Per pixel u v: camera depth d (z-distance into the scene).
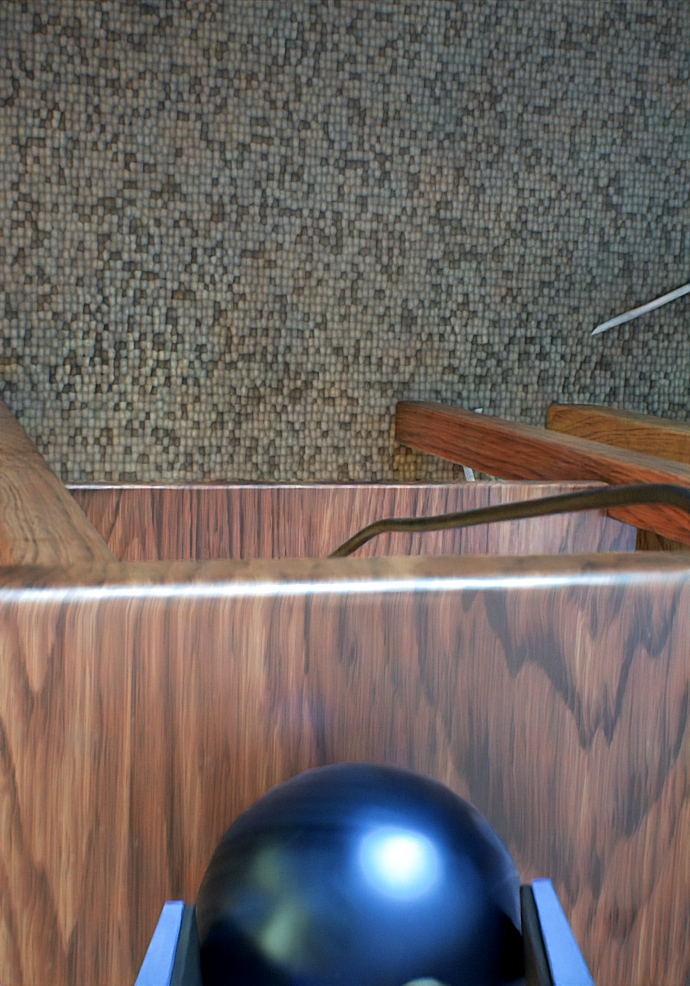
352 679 0.274
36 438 1.018
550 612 0.285
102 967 0.268
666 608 0.294
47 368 1.013
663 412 1.172
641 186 1.133
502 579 0.283
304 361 1.070
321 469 1.088
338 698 0.274
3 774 0.256
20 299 1.000
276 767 0.272
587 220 1.123
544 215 1.111
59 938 0.265
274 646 0.268
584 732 0.292
